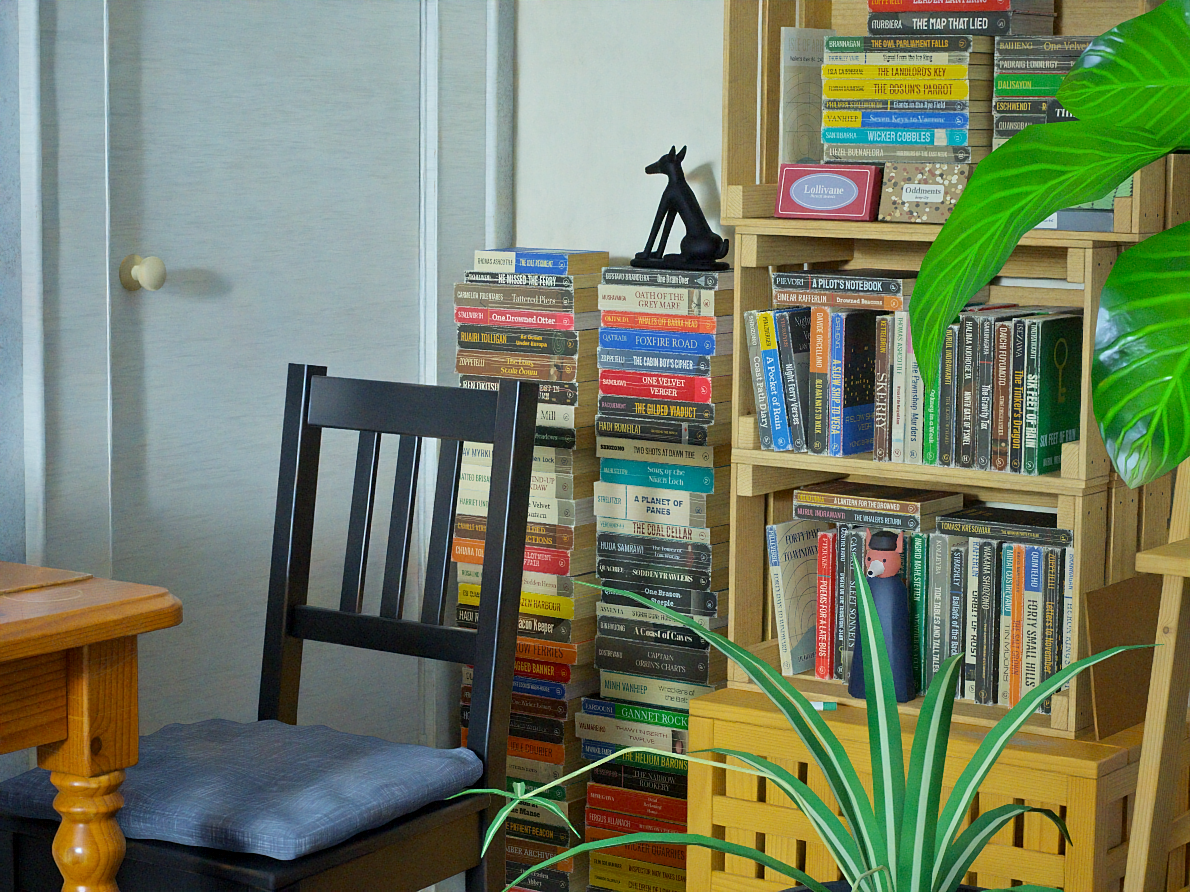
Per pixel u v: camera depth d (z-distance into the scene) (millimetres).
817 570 3515
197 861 2666
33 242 3119
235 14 3400
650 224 3756
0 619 2282
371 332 3662
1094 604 3158
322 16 3533
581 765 3739
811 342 3316
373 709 3727
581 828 3734
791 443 3344
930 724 1690
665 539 3582
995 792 3128
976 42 3226
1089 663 1885
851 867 1869
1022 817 3465
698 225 3555
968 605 3316
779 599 3450
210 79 3373
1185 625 3008
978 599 3287
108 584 2453
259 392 3491
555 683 3696
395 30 3654
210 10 3364
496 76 3788
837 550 3415
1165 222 3122
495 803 2958
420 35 3700
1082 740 3154
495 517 2946
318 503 3601
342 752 2911
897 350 3247
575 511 3645
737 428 3376
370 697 3720
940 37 3239
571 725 3712
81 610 2336
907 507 3337
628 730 3623
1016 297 3412
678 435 3549
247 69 3426
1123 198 3055
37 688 2365
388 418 3061
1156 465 1622
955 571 3313
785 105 3393
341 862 2705
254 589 3512
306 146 3527
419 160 3721
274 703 3110
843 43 3313
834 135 3335
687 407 3541
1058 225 3115
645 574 3601
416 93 3700
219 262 3412
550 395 3654
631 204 3771
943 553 3315
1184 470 3007
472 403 2992
